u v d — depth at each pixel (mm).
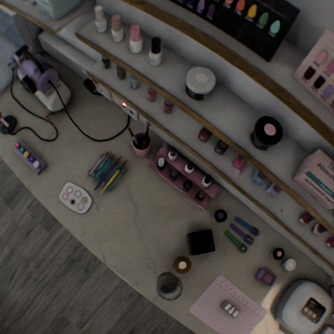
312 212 559
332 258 713
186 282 958
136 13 592
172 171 971
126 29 649
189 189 1003
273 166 576
